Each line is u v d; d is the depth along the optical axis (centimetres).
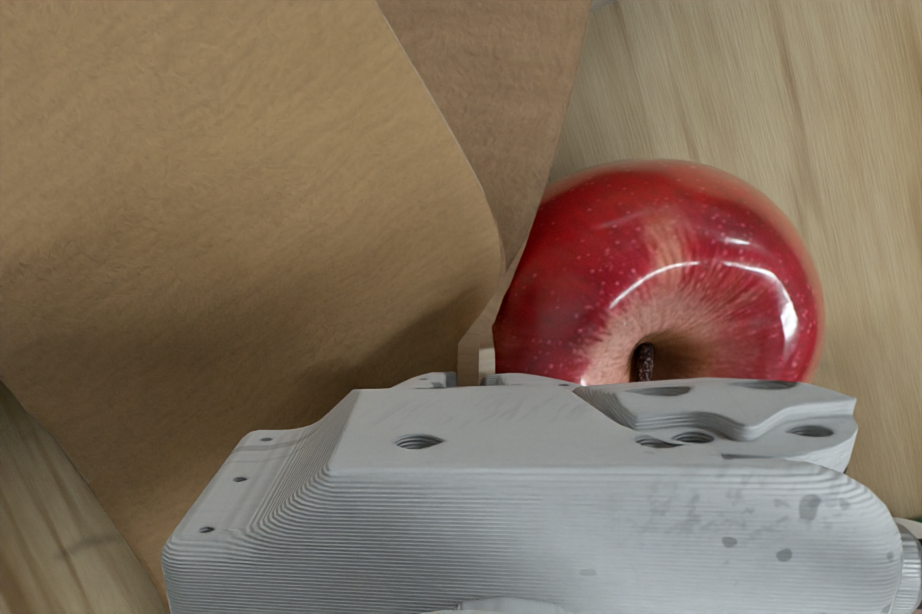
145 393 15.4
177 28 10.1
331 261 14.2
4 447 23.0
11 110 11.0
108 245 12.9
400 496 6.9
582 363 14.7
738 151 19.7
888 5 18.6
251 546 7.6
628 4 19.0
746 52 19.1
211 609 8.0
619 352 14.9
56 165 11.8
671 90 19.4
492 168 14.1
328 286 14.6
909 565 7.9
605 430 7.1
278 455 9.5
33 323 14.2
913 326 20.5
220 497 8.7
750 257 13.5
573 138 19.8
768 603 6.4
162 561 8.0
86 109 11.0
